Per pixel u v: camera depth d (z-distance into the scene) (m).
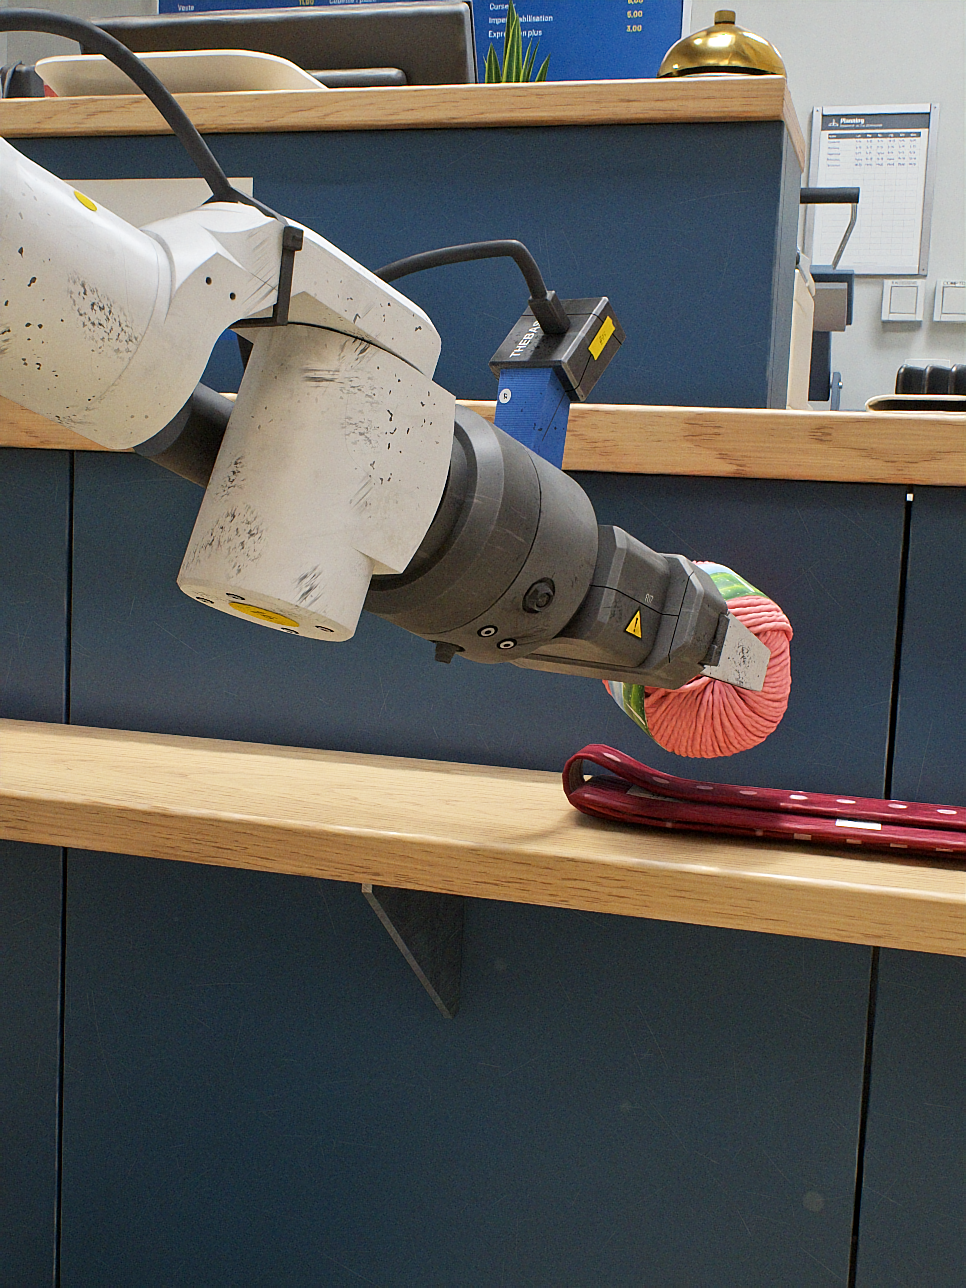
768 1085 0.897
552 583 0.590
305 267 0.489
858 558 0.857
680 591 0.643
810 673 0.870
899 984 0.871
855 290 3.064
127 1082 1.020
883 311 3.018
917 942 0.670
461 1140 0.955
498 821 0.771
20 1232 1.054
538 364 0.625
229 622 0.970
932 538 0.845
